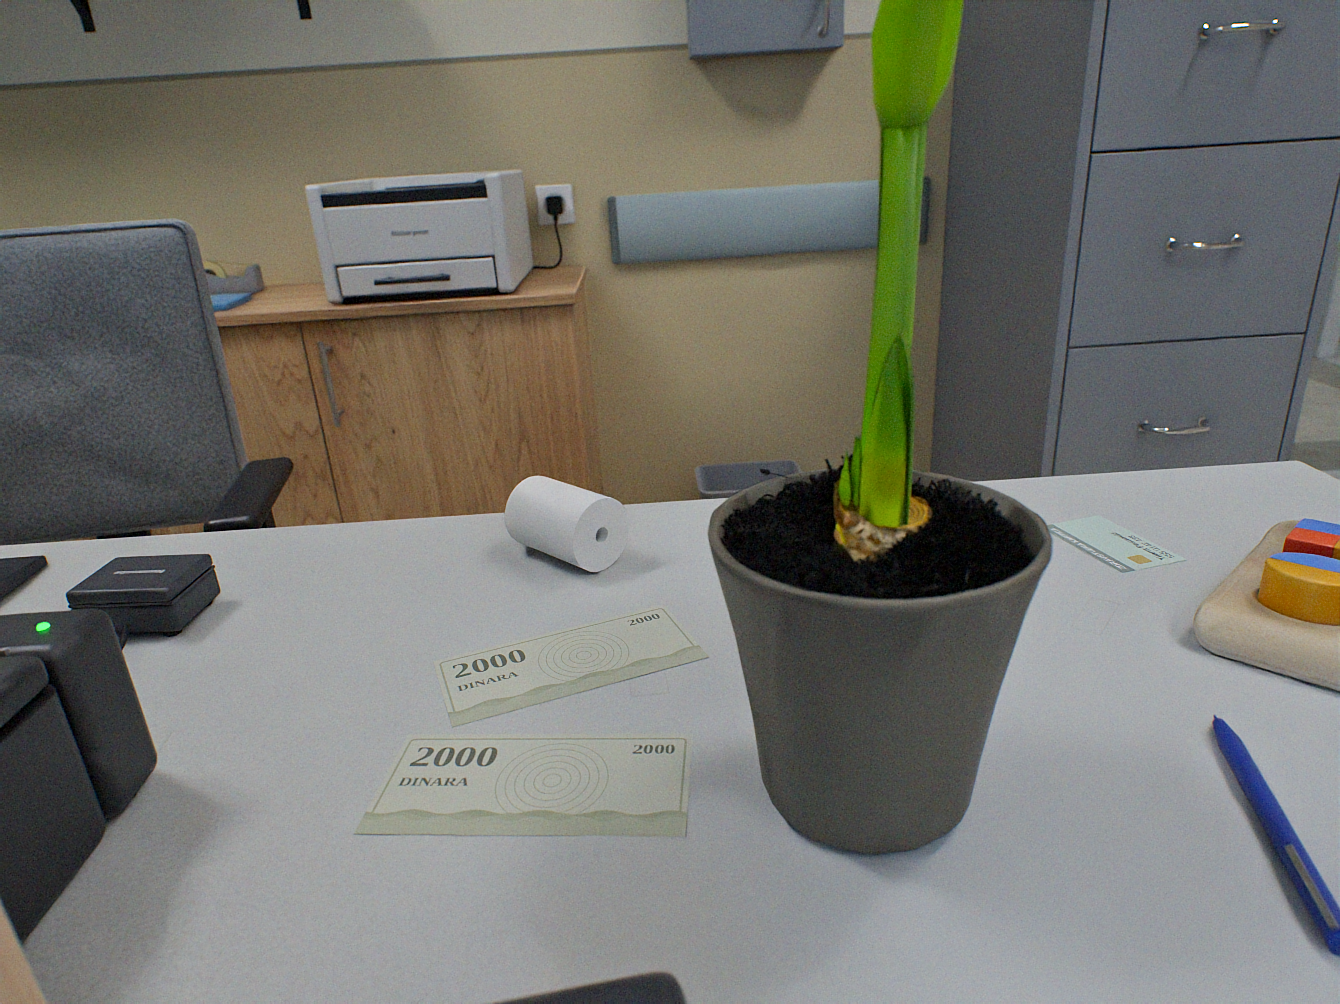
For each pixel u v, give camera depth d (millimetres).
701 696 492
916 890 357
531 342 1710
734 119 1947
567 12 1857
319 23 1849
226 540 740
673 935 344
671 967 330
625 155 1967
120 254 1172
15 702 354
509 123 1934
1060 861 367
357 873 383
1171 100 1388
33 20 1829
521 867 381
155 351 1214
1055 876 360
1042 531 348
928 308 2121
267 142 1932
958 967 323
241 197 1973
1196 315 1520
